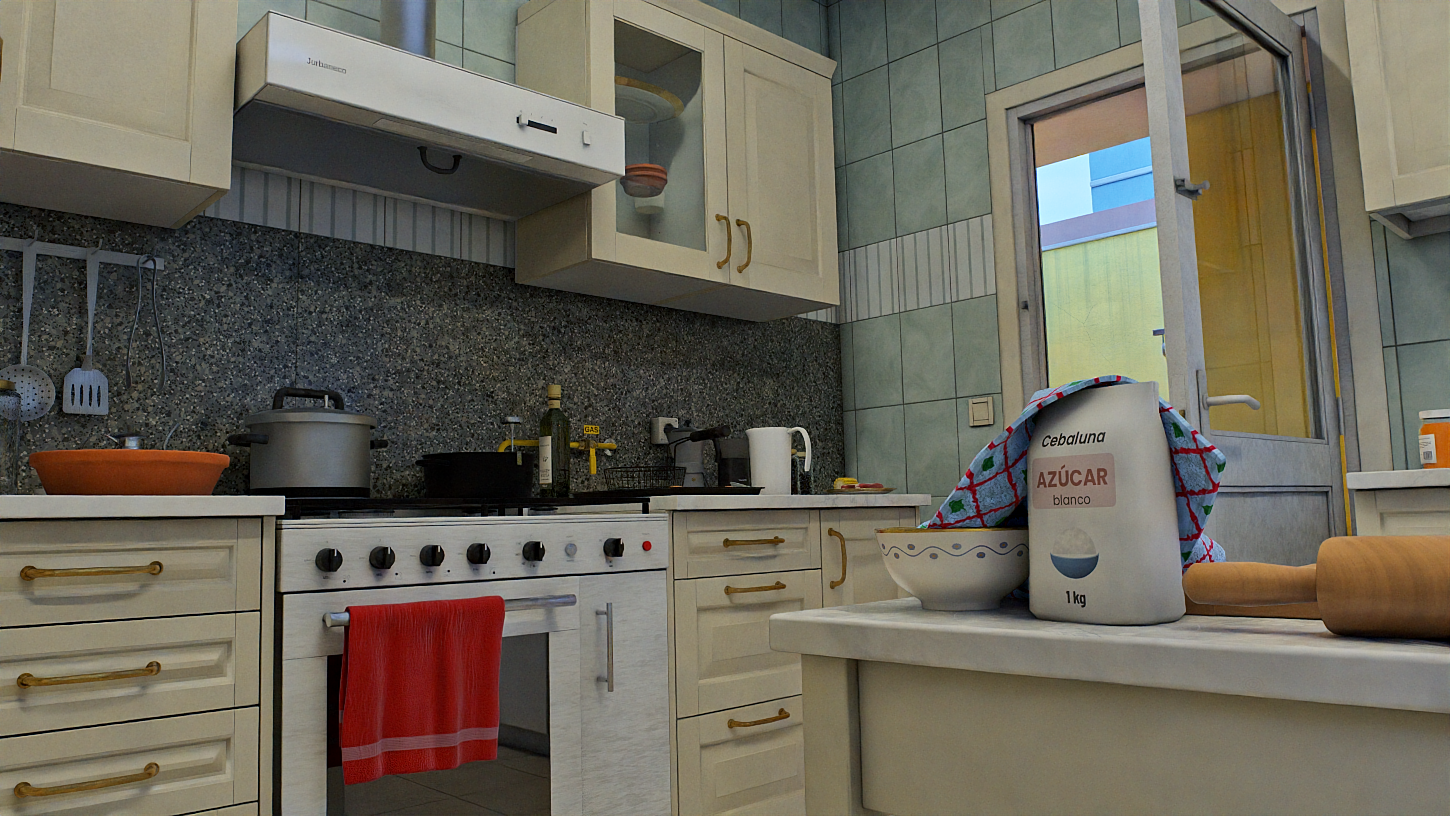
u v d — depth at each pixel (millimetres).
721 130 2753
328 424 1968
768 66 2910
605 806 1981
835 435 3474
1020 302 3055
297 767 1579
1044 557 738
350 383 2320
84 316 1958
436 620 1695
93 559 1436
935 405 3241
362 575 1685
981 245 3151
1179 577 707
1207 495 708
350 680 1583
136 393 2011
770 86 2916
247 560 1577
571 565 1973
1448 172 1994
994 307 3106
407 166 2211
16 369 1843
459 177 2292
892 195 3408
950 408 3200
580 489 2731
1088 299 8298
